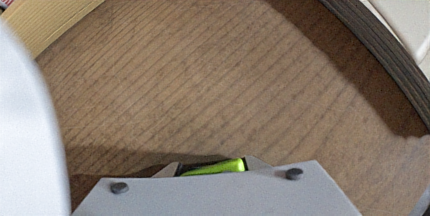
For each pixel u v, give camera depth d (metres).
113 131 0.168
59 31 0.193
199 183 0.082
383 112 0.137
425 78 0.106
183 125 0.161
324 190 0.063
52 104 0.183
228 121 0.157
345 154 0.137
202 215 0.063
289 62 0.159
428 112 0.116
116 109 0.172
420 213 0.108
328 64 0.153
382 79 0.142
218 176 0.085
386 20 0.118
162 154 0.159
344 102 0.145
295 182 0.072
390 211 0.117
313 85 0.152
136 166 0.159
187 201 0.071
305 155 0.142
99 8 0.197
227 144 0.153
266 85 0.158
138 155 0.161
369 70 0.146
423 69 0.106
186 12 0.181
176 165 0.137
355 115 0.141
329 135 0.142
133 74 0.176
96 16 0.195
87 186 0.161
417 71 0.111
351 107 0.143
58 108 0.181
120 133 0.167
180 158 0.156
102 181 0.088
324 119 0.145
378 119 0.137
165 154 0.158
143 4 0.189
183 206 0.069
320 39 0.158
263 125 0.152
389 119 0.135
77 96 0.180
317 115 0.147
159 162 0.158
